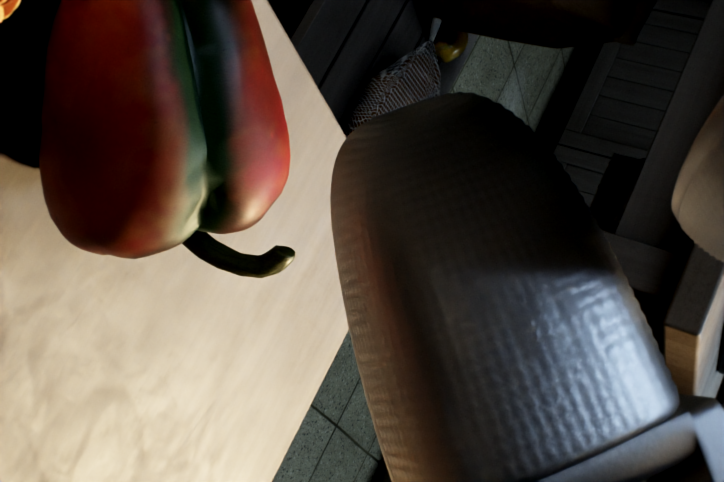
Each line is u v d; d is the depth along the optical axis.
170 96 0.248
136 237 0.261
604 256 0.075
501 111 0.079
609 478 0.072
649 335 0.075
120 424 0.375
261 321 0.448
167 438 0.408
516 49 2.776
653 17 3.169
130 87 0.244
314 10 1.325
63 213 0.264
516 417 0.070
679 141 1.062
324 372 0.525
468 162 0.074
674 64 3.074
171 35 0.247
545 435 0.070
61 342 0.331
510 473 0.069
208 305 0.405
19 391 0.320
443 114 0.078
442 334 0.071
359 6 1.414
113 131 0.247
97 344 0.348
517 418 0.070
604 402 0.071
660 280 0.981
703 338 0.953
